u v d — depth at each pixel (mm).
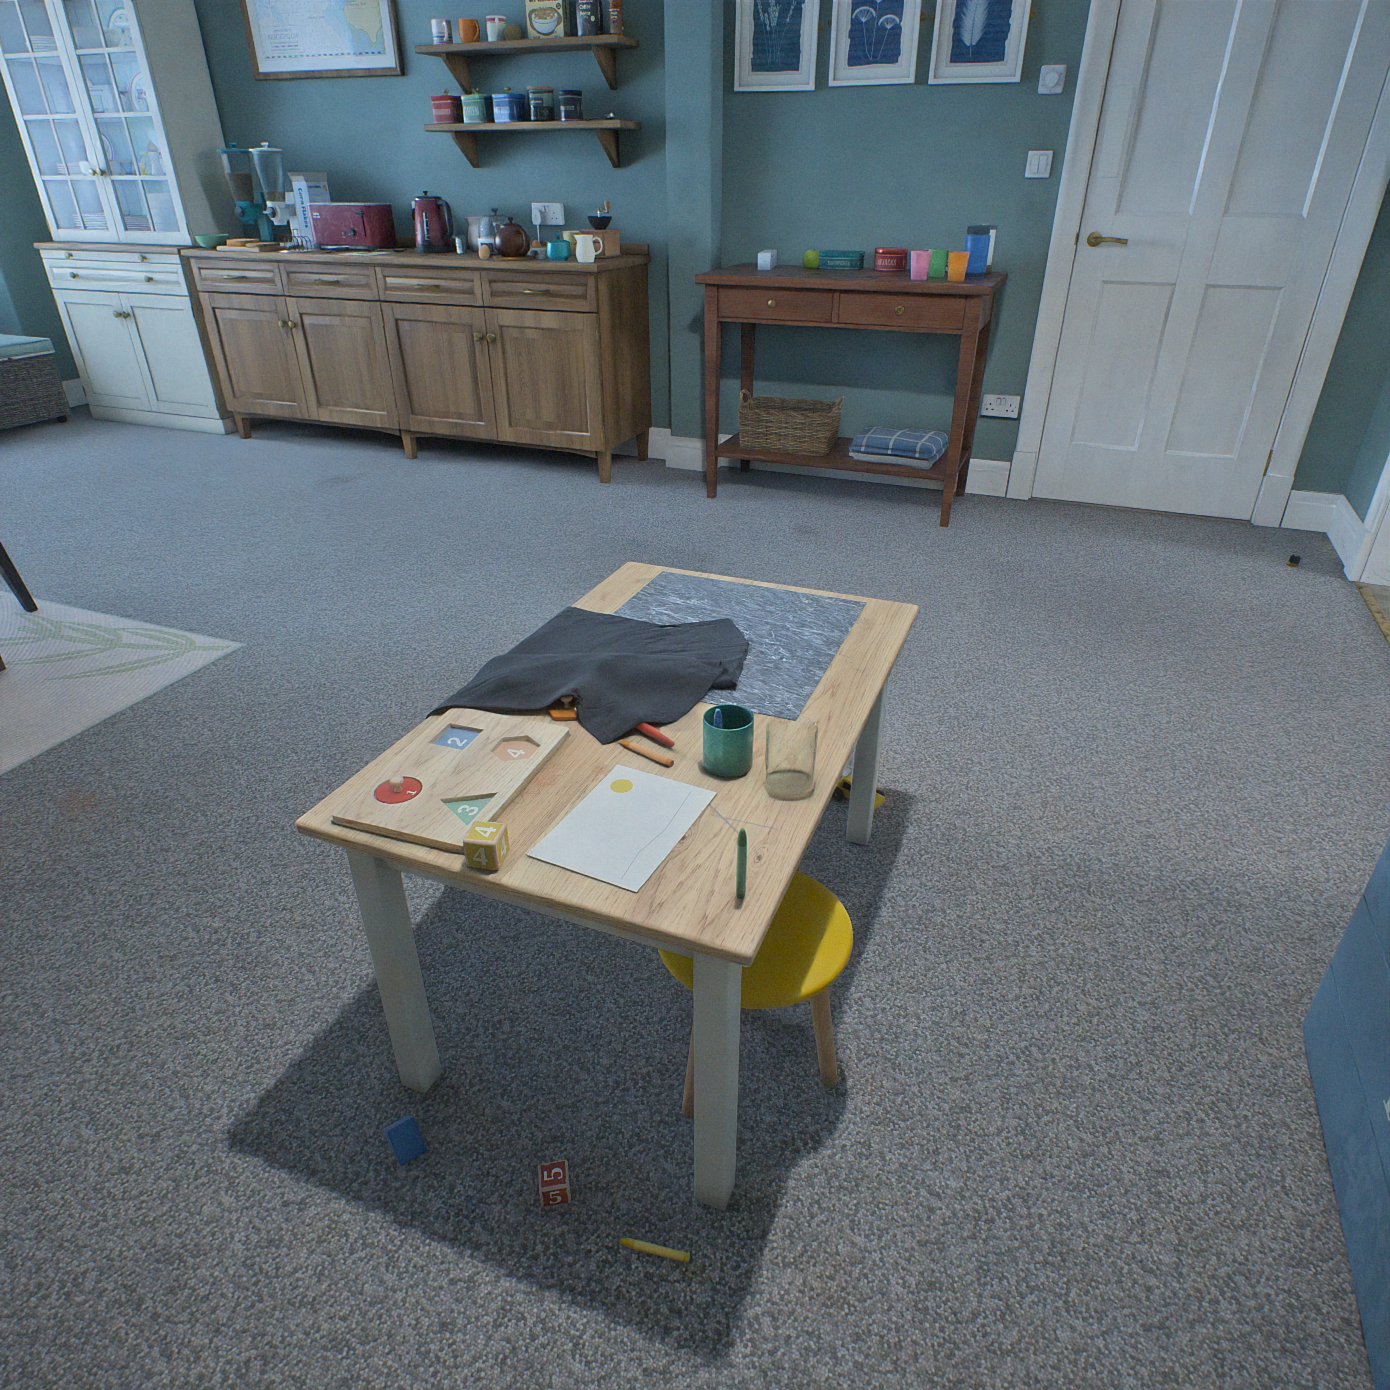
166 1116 1367
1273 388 3447
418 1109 1377
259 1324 1120
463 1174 1288
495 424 4183
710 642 1558
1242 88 3093
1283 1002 1554
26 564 3295
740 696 1406
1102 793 2077
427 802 1152
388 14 4023
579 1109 1377
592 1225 1226
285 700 2445
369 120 4289
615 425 4089
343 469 4346
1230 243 3296
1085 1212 1240
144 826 1974
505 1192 1265
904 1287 1157
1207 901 1769
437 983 1591
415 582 3148
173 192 4443
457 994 1570
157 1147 1324
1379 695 2464
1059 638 2767
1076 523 3672
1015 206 3487
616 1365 1082
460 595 3051
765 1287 1157
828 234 3776
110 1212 1241
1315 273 3245
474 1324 1120
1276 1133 1342
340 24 4124
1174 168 3267
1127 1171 1291
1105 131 3281
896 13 3344
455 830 1103
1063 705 2419
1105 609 2950
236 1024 1515
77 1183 1277
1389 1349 1019
